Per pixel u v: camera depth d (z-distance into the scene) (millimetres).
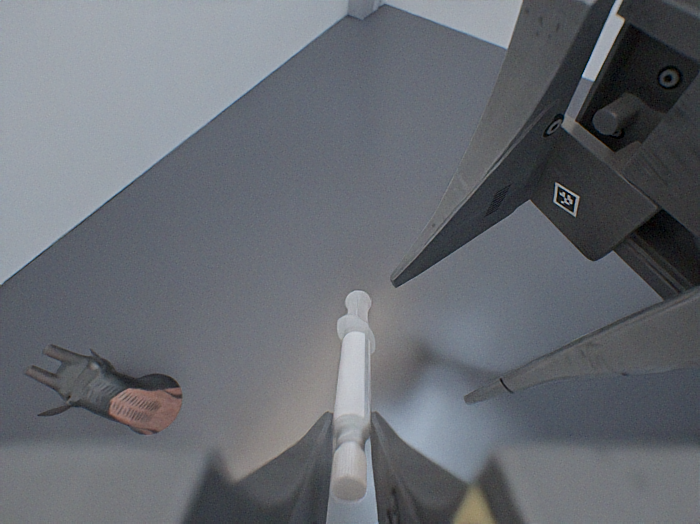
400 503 66
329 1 612
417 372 354
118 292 392
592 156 118
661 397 346
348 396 126
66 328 371
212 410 335
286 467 75
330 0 613
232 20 468
